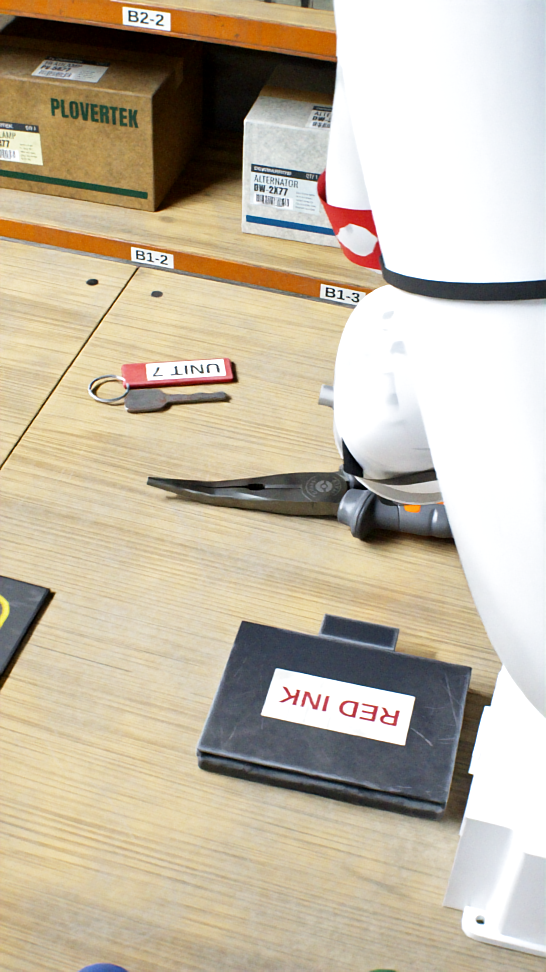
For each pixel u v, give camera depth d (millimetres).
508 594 355
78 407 827
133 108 2372
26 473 780
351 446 559
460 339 321
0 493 767
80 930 564
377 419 513
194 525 754
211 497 761
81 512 758
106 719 651
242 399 839
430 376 340
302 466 794
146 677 671
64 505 762
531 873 526
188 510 763
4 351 867
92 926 566
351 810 617
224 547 742
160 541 743
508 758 552
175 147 2549
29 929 563
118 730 646
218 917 572
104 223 2481
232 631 697
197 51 2550
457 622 707
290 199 2396
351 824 611
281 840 603
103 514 758
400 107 300
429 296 320
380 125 309
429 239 313
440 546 749
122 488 774
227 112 2785
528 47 276
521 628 359
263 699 641
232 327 895
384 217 327
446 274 314
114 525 751
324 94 2395
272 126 2305
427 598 719
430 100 292
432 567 737
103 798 616
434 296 318
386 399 509
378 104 306
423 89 292
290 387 850
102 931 564
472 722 658
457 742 626
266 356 873
